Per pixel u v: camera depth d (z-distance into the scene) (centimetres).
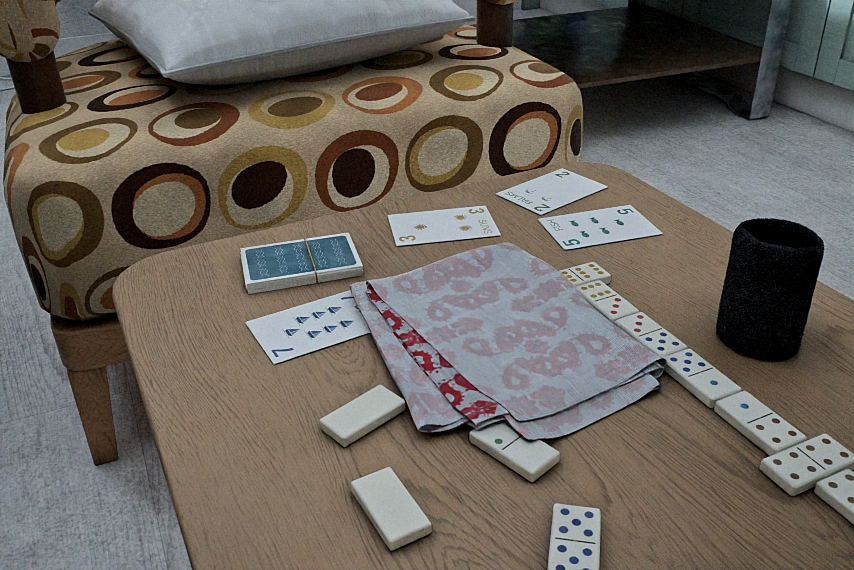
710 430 48.0
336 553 40.9
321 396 51.4
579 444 47.2
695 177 180.2
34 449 110.1
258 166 94.1
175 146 91.1
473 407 48.5
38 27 91.8
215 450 47.4
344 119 97.3
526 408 48.3
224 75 95.1
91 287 93.0
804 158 187.8
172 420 49.7
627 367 51.6
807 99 210.2
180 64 91.2
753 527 41.7
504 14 115.4
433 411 49.1
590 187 76.6
